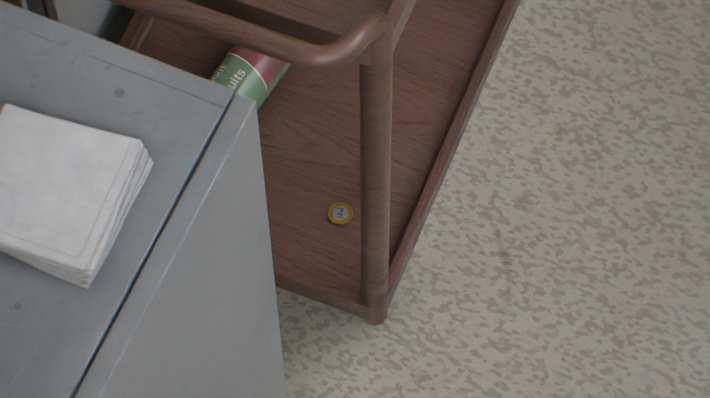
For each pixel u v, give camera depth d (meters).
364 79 1.860
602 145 2.577
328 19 1.809
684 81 2.615
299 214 2.399
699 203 2.541
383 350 2.461
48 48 1.650
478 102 2.604
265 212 1.804
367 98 1.888
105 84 1.635
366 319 2.364
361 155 2.007
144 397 1.648
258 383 2.056
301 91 2.469
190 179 1.601
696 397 2.432
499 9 2.515
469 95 2.440
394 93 2.467
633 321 2.474
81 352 1.538
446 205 2.542
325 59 1.740
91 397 1.524
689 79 2.616
